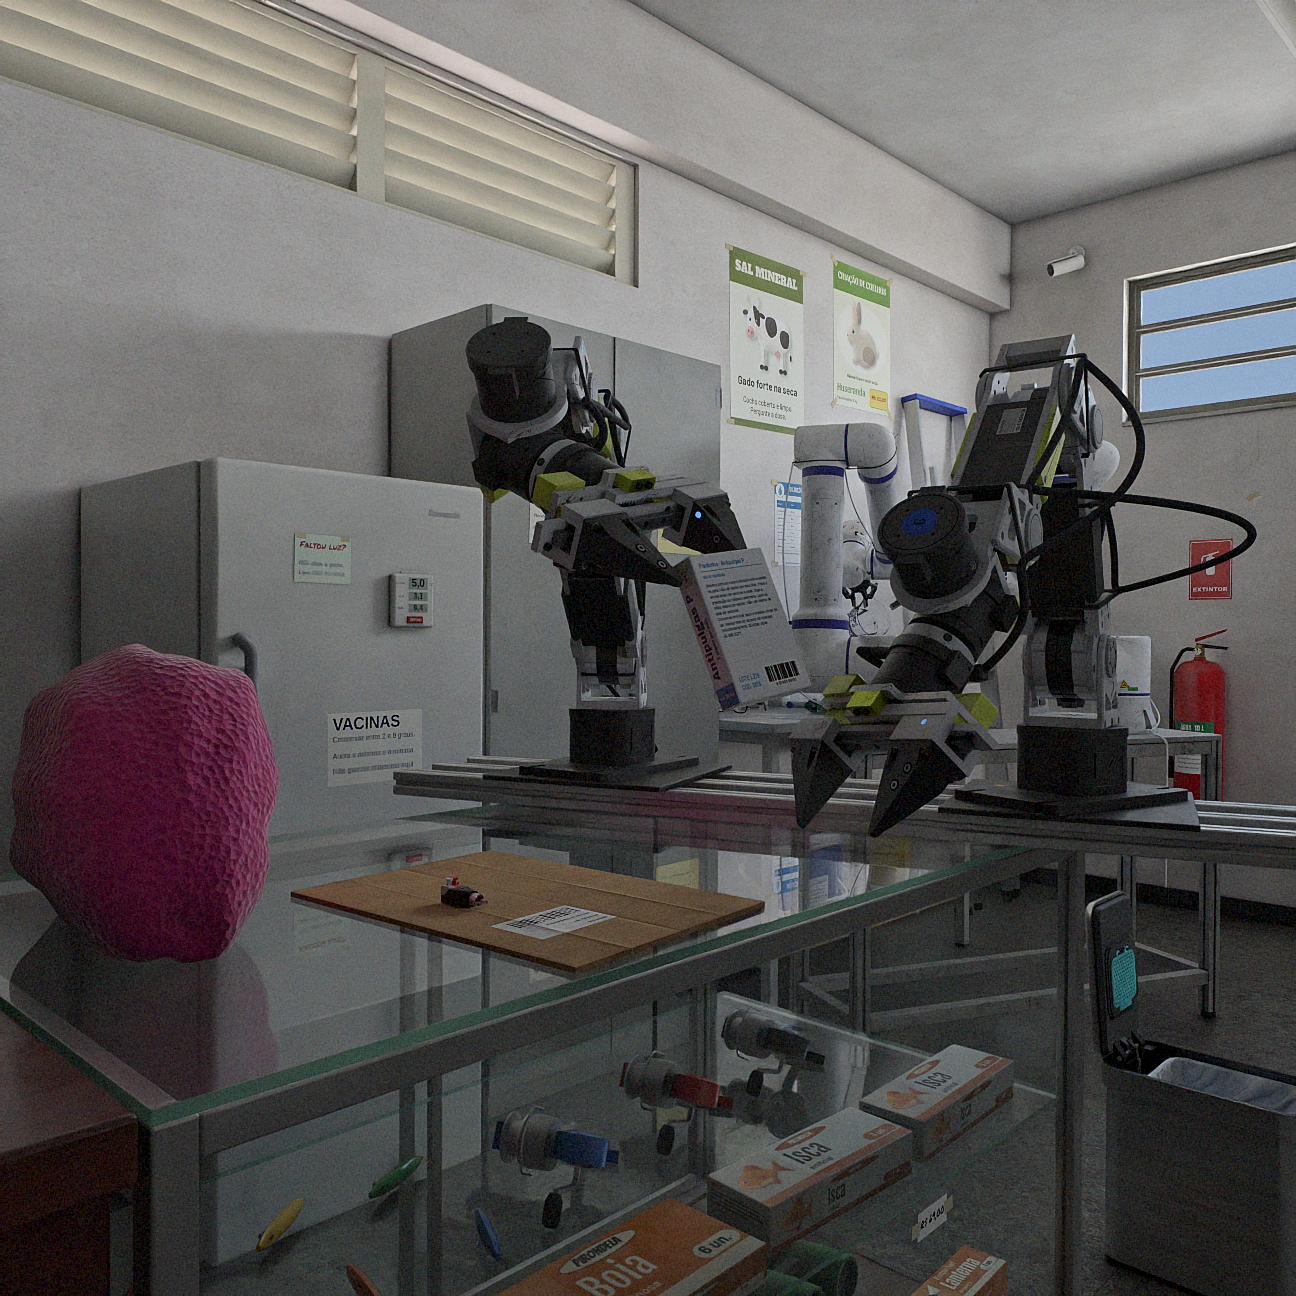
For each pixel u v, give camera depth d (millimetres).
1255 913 4266
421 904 809
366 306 2704
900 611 4508
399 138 2811
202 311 2411
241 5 2492
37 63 2197
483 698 2482
